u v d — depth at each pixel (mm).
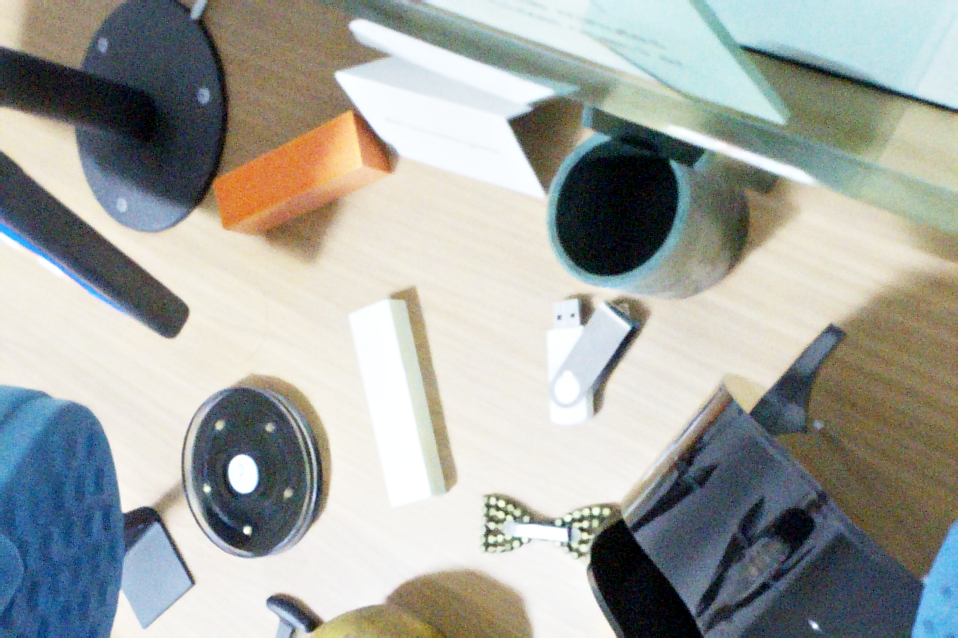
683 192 364
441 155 486
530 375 492
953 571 93
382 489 554
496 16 216
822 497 311
